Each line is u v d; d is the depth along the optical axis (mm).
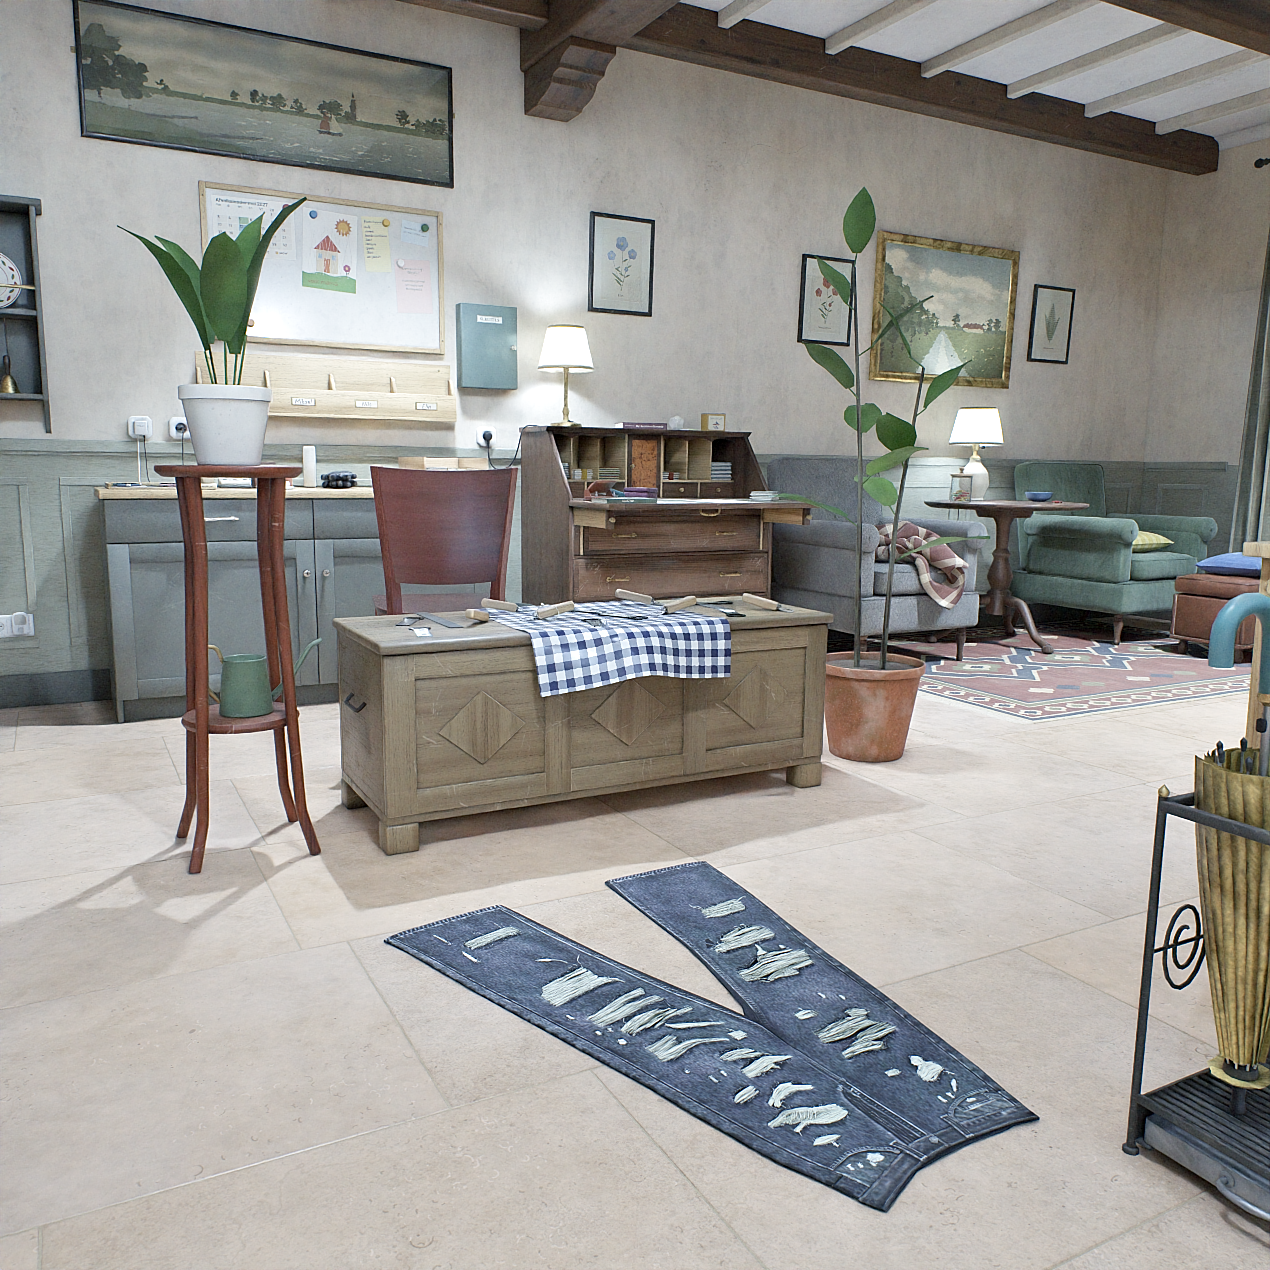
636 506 4026
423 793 2475
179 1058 1614
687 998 1805
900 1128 1448
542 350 4545
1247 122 5840
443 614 2856
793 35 4695
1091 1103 1527
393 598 3193
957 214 5690
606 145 4691
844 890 2291
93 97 3745
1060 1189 1342
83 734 3528
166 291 3953
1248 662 5116
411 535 3142
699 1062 1608
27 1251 1216
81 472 3906
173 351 3993
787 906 2204
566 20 4046
